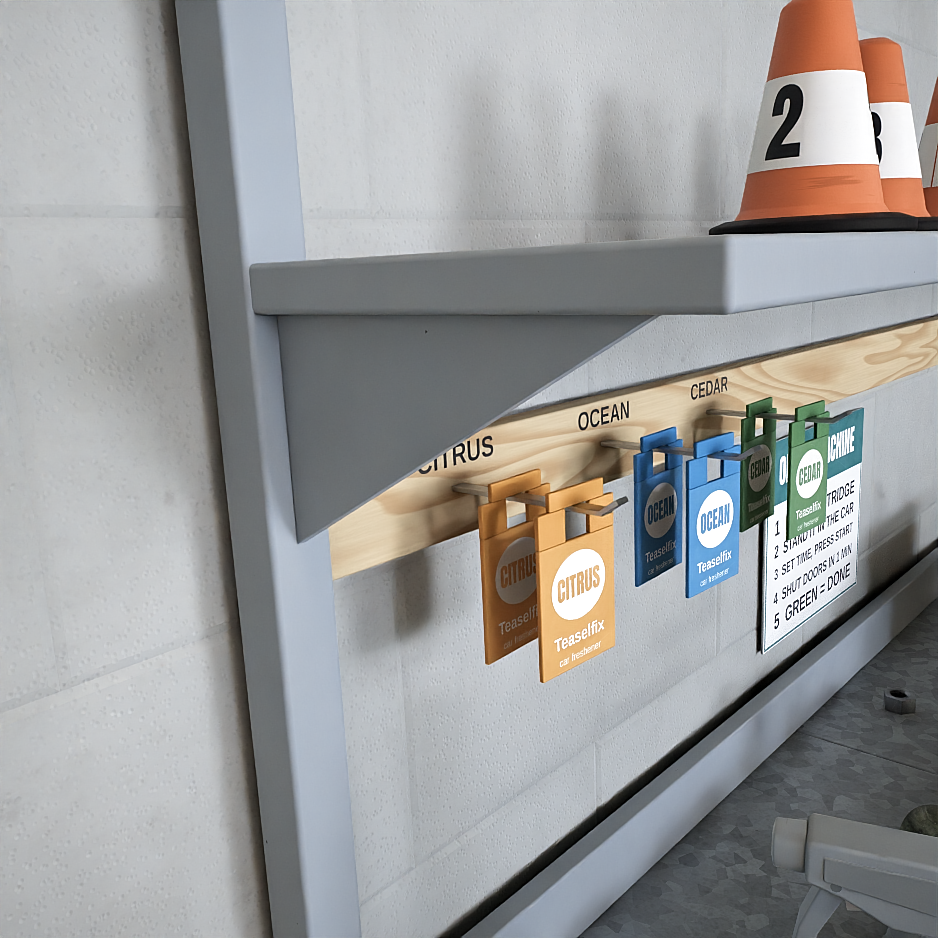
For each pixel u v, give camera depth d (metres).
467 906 0.640
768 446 0.739
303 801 0.456
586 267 0.284
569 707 0.709
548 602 0.472
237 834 0.487
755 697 0.924
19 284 0.377
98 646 0.419
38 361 0.386
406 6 0.513
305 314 0.385
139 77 0.405
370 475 0.390
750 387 0.802
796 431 0.680
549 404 0.649
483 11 0.559
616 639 0.749
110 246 0.403
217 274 0.414
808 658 1.007
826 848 0.371
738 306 0.259
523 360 0.323
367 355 0.378
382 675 0.554
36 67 0.373
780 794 0.862
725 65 0.780
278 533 0.427
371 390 0.380
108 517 0.416
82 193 0.392
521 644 0.523
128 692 0.432
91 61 0.389
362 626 0.538
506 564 0.504
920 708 1.009
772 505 0.758
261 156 0.399
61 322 0.391
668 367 0.764
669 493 0.629
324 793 0.466
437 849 0.611
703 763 0.817
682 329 0.774
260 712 0.460
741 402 0.792
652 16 0.693
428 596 0.578
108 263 0.403
